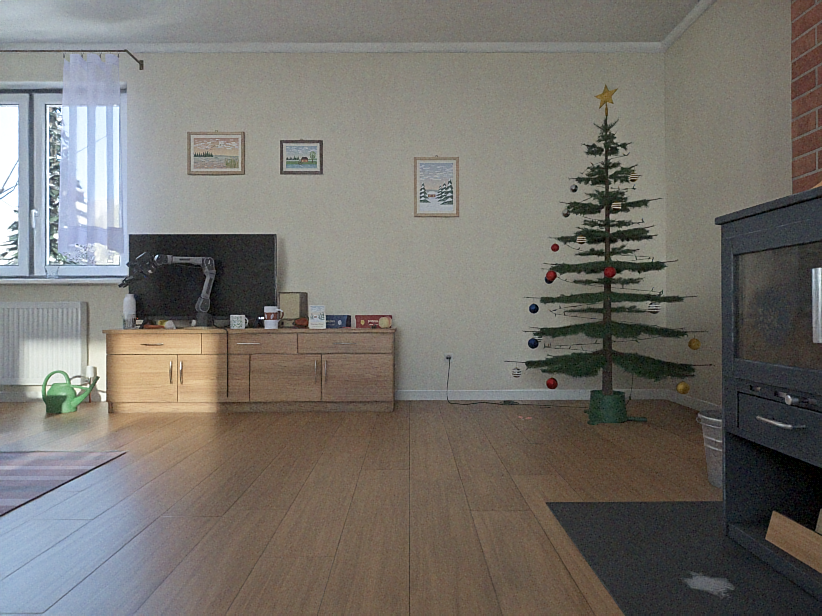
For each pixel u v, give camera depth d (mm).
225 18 3352
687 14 3322
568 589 1193
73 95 3421
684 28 3412
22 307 3588
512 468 2101
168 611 1110
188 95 3701
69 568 1297
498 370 3703
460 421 2987
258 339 3237
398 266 3702
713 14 3121
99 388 3690
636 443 2486
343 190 3703
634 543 1412
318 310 3299
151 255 3413
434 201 3699
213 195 3699
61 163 3468
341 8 3245
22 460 2213
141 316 3412
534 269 3706
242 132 3685
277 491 1844
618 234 2914
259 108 3702
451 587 1203
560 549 1392
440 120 3708
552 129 3711
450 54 3710
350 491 1841
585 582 1223
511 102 3710
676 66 3554
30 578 1249
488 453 2321
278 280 3698
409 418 3080
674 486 1883
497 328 3704
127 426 2883
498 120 3710
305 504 1719
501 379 3702
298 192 3701
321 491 1842
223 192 3699
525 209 3708
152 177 3697
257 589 1197
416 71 3708
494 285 3705
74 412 3284
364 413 3225
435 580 1234
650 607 1109
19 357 3588
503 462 2184
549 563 1316
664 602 1128
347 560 1334
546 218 3708
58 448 2427
